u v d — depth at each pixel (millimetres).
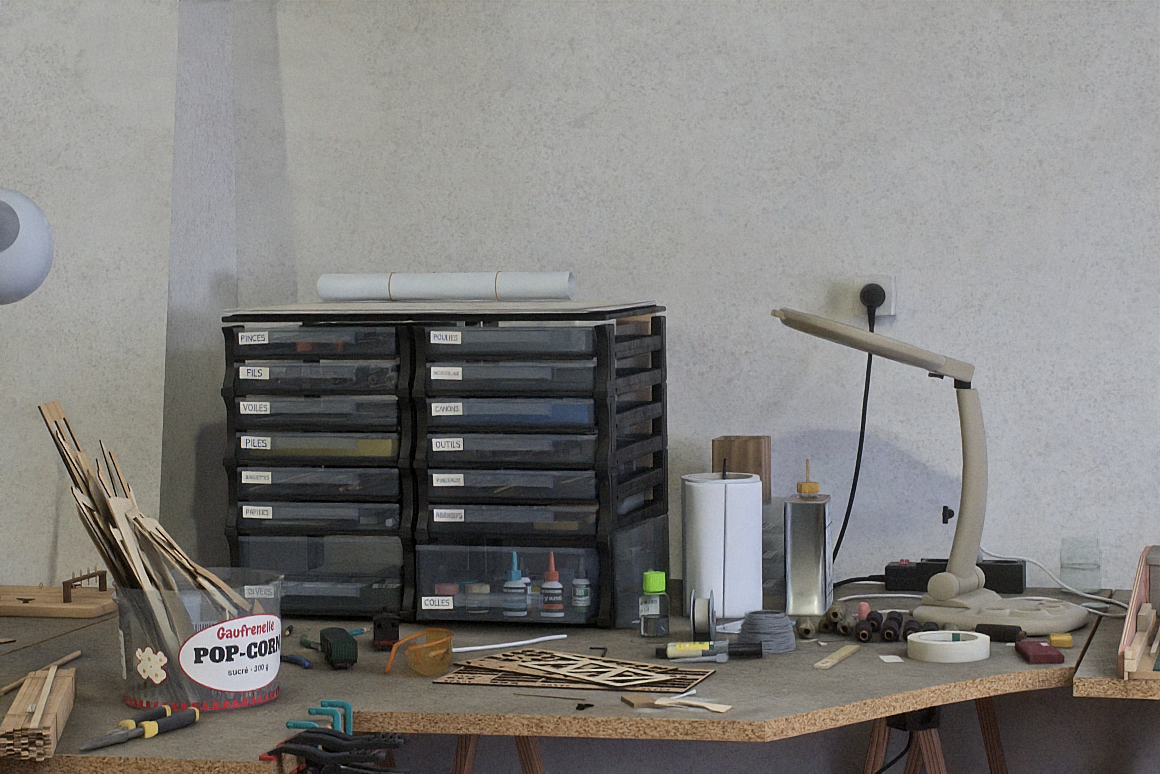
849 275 4128
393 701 3159
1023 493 4077
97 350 4160
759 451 4034
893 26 4084
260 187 4384
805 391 4159
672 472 4226
